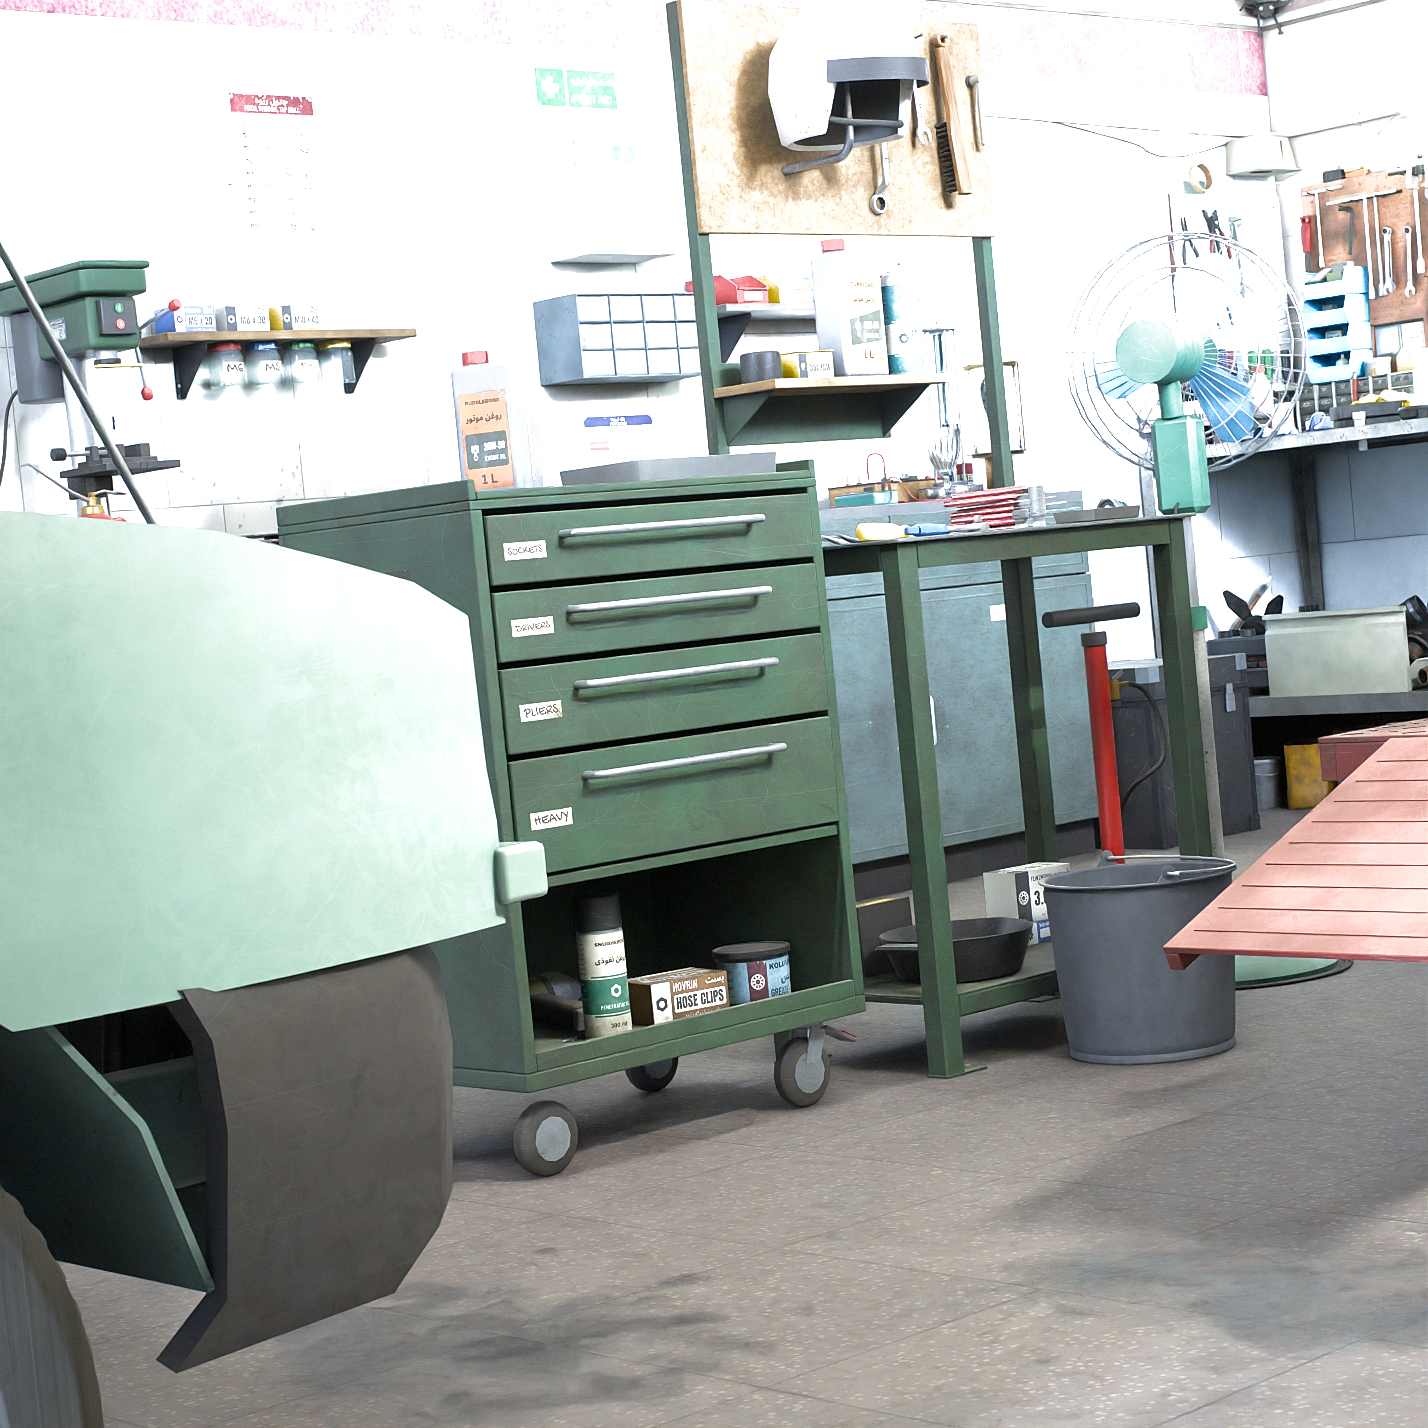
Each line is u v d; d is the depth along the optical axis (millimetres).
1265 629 7946
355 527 3939
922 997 4327
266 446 6113
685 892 4443
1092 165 7952
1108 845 4683
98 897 1849
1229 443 7799
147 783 1885
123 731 1875
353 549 3947
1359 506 8407
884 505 6720
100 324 5403
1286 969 4917
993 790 6923
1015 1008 4905
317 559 2014
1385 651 7517
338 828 2003
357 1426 2766
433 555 3818
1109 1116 3908
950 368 7542
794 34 4447
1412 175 8101
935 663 6802
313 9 6229
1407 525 8295
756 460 4140
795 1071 4163
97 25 5872
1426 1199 3266
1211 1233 3203
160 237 5955
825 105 4415
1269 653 7787
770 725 4094
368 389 6295
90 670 1861
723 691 4034
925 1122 3989
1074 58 7915
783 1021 4097
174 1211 1890
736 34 4562
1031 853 4982
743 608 4065
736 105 4557
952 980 4318
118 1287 3452
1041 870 4815
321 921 1982
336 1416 2807
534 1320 3105
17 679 1824
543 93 6647
